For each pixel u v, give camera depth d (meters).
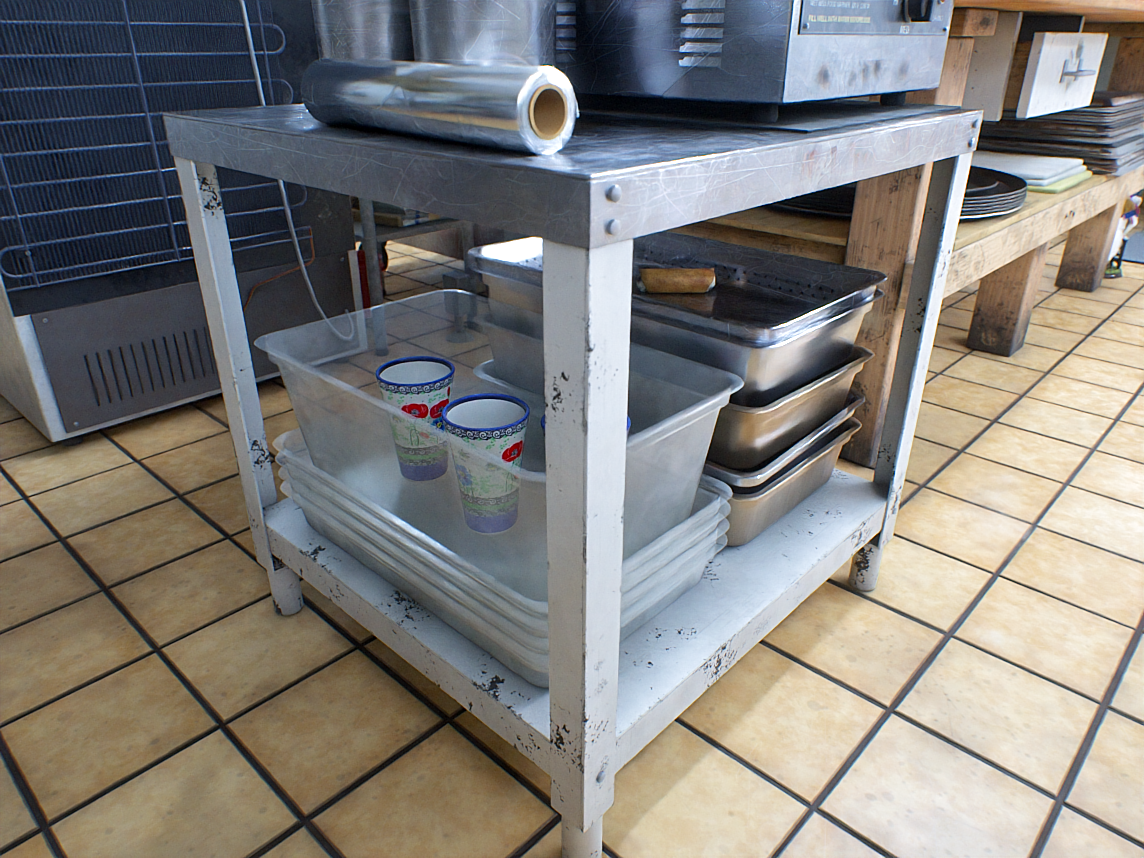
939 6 0.913
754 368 0.934
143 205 1.613
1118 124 2.242
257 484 1.135
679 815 0.895
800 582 1.015
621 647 0.891
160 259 1.668
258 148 0.784
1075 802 0.912
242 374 1.068
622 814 0.896
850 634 1.167
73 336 1.587
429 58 0.778
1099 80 4.023
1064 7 1.239
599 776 0.761
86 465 1.616
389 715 1.025
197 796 0.915
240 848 0.857
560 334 0.575
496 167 0.563
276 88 1.708
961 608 1.220
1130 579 1.287
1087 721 1.020
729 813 0.897
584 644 0.677
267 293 1.855
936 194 1.031
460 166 0.589
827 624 1.186
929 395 1.944
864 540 1.153
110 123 1.528
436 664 0.890
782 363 0.961
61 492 1.521
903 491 1.534
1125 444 1.713
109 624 1.181
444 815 0.894
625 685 0.839
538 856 0.849
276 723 1.013
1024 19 1.767
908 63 0.902
